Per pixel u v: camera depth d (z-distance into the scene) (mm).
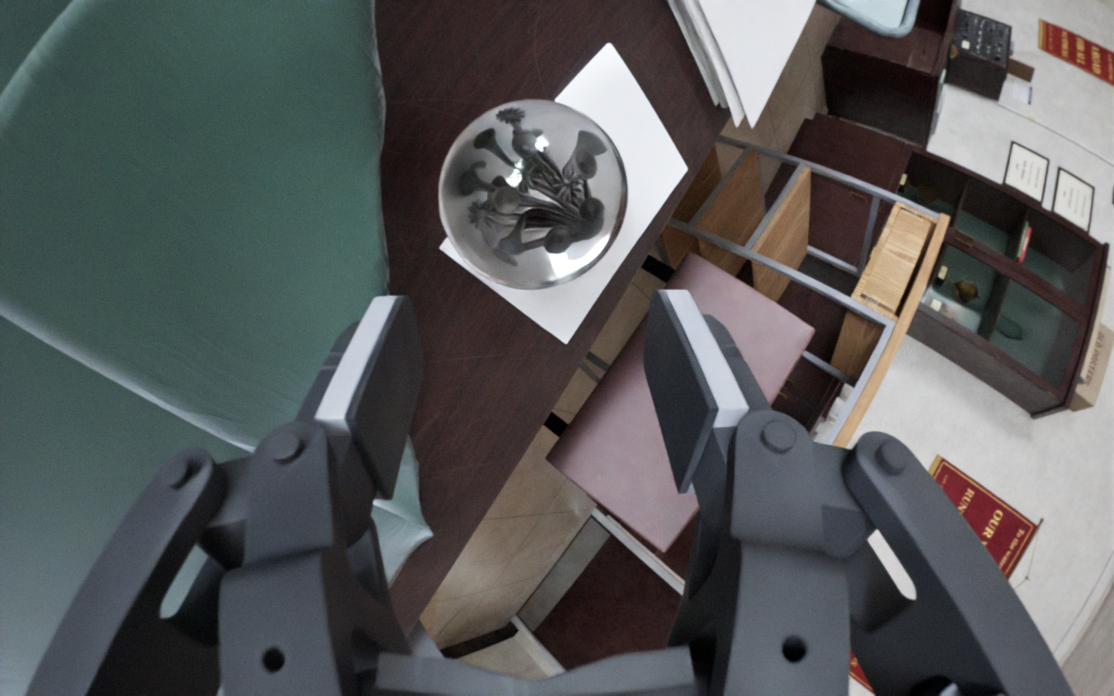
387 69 139
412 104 155
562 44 183
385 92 144
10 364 78
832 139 1936
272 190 131
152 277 113
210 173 113
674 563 1892
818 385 1719
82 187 80
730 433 62
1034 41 1341
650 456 625
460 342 242
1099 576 876
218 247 127
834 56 1808
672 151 255
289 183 133
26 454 90
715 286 639
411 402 88
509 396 296
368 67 125
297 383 177
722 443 60
